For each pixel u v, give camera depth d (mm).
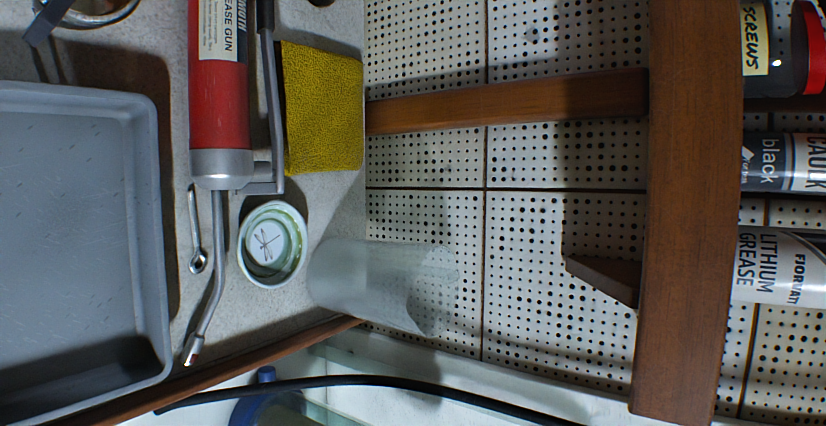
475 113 520
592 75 436
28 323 290
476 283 573
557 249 504
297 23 489
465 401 511
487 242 558
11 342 281
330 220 555
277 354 464
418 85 599
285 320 503
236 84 369
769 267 291
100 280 333
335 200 561
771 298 298
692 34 260
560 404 497
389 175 644
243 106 378
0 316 275
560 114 461
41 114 290
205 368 420
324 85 511
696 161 267
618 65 444
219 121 363
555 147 495
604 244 471
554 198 501
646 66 427
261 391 514
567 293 501
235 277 444
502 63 524
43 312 299
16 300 283
